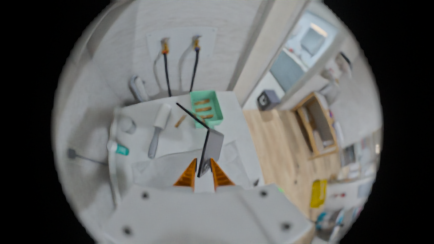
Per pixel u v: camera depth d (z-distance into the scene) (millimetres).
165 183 310
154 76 470
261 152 1427
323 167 1583
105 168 282
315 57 1215
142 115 386
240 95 800
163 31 253
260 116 1675
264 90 1513
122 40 189
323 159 1675
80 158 125
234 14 244
